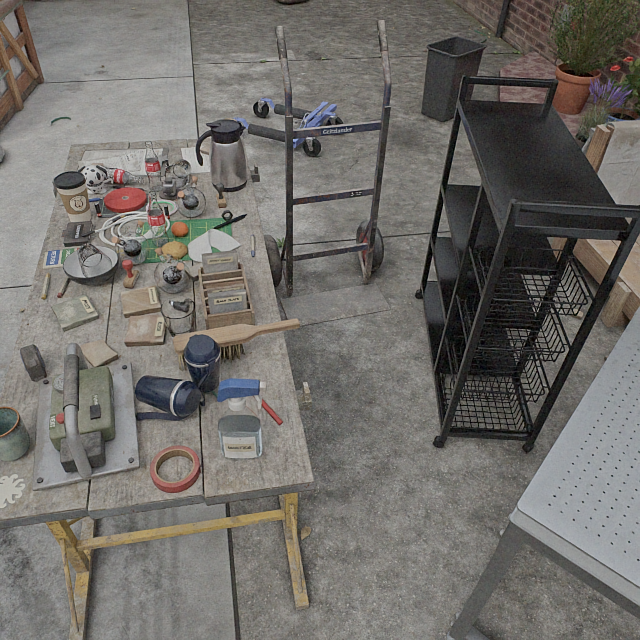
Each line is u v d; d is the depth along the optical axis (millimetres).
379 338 2589
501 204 1572
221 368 1389
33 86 4588
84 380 1248
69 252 1710
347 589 1769
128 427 1225
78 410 1115
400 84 4873
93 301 1557
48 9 6266
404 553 1857
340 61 5254
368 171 3731
